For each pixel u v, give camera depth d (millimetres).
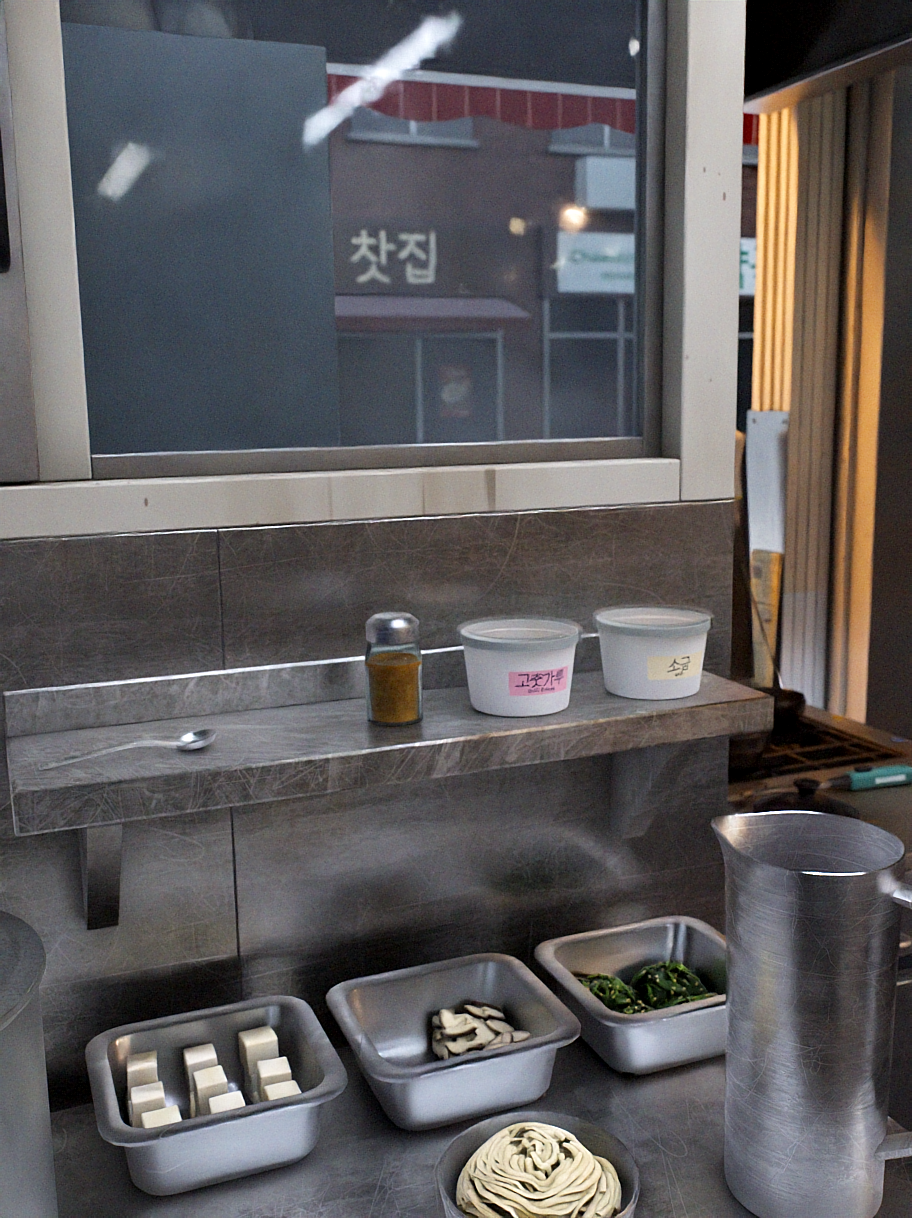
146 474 958
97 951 968
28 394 890
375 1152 885
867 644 2355
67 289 913
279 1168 868
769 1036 776
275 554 972
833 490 2396
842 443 2350
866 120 2235
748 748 1864
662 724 958
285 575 978
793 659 2415
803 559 2386
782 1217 792
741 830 845
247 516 959
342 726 926
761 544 2432
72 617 921
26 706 913
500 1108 924
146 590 938
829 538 2414
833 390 2350
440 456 1048
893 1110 1616
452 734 899
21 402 889
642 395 1117
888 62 1813
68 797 792
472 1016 1018
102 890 905
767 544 2414
